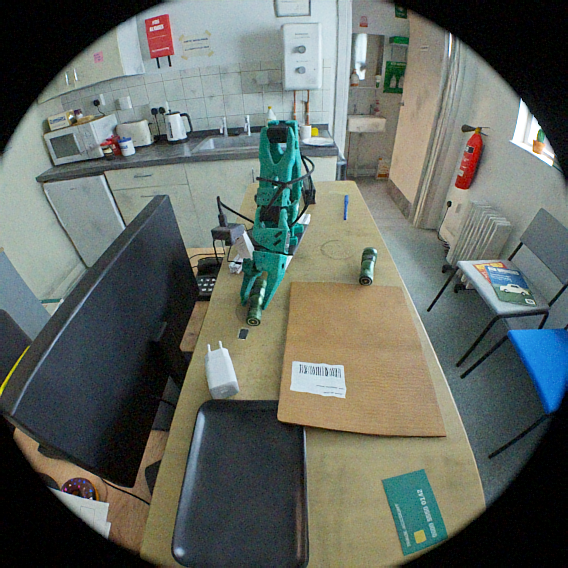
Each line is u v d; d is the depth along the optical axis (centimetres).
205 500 26.9
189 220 198.0
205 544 23.5
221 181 177.2
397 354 39.8
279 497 27.0
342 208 78.1
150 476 49.2
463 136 197.6
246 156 163.9
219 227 38.9
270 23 156.4
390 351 40.3
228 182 177.6
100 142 179.7
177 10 148.1
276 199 43.6
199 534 24.3
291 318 46.4
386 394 35.1
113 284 39.0
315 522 25.2
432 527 23.3
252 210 79.9
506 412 120.7
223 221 38.4
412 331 42.7
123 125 186.2
